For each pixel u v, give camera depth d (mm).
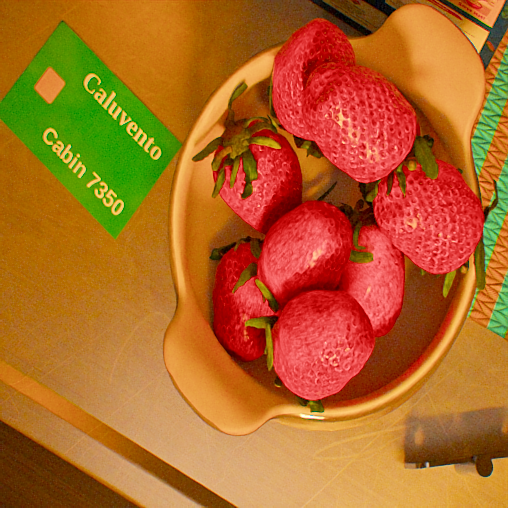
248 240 402
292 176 382
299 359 335
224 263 396
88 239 455
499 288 451
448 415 444
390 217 348
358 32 475
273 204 380
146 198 459
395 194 348
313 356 331
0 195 458
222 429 346
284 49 364
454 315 366
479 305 450
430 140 390
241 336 385
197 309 371
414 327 413
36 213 457
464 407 445
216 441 441
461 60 365
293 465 439
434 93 376
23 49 471
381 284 376
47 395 441
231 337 387
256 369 410
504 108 466
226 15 475
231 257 395
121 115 465
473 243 354
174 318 359
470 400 446
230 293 387
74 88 467
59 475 1316
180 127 465
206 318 408
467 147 374
